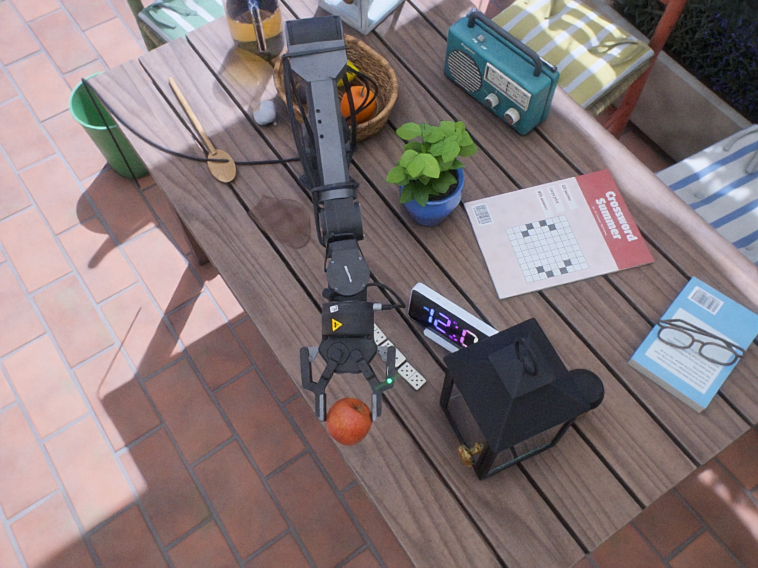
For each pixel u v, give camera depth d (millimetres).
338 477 1949
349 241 1004
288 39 1077
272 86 1597
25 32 2684
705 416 1251
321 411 1059
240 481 1951
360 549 1872
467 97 1572
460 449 1110
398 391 1281
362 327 1043
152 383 2080
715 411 1255
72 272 2249
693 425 1245
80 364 2114
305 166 1064
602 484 1204
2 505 1945
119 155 2266
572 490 1201
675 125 2256
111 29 2686
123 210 2342
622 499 1194
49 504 1941
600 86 1874
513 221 1424
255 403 2045
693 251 1392
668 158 2384
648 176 1469
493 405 1031
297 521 1902
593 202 1439
